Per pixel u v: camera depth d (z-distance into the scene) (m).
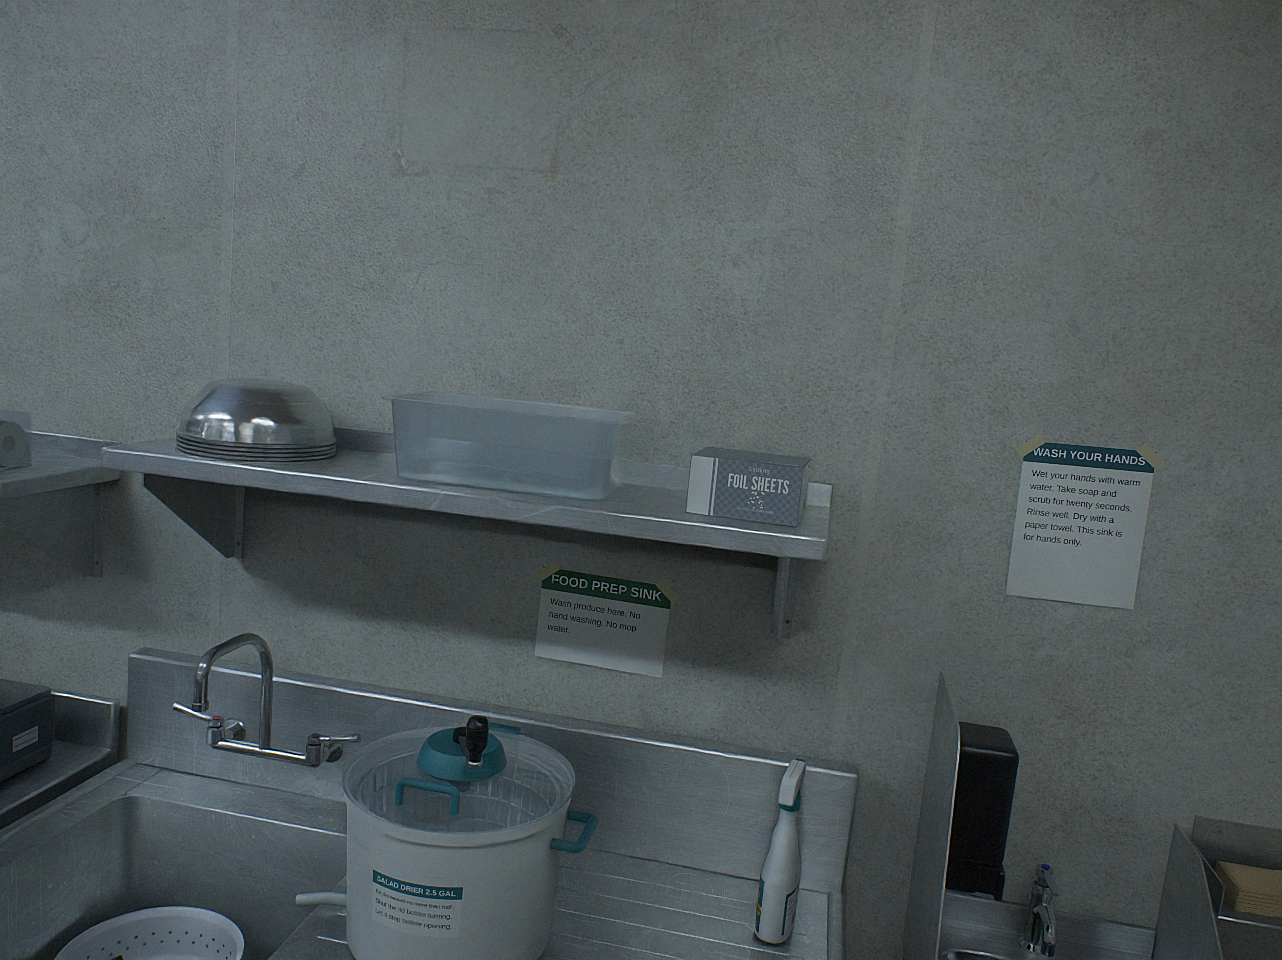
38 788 1.849
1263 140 1.533
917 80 1.616
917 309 1.662
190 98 1.863
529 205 1.765
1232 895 1.575
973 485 1.680
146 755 1.980
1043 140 1.592
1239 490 1.602
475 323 1.812
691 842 1.781
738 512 1.520
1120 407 1.620
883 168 1.644
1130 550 1.640
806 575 1.753
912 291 1.659
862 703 1.763
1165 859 1.696
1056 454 1.643
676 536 1.477
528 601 1.860
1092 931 1.718
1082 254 1.602
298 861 1.817
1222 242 1.561
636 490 1.711
